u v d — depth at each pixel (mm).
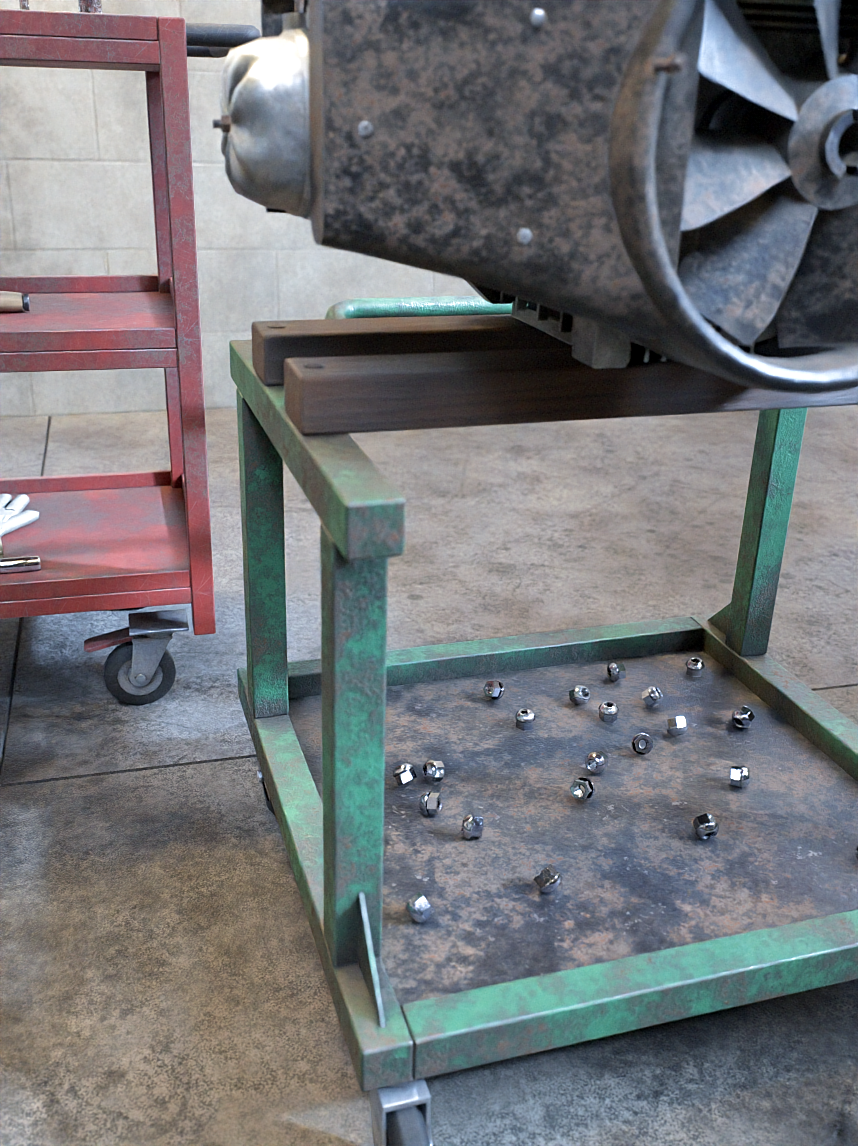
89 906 1197
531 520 2346
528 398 869
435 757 1234
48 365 1331
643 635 1469
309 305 3059
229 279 2976
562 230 703
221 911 1196
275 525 1158
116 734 1519
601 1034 879
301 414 821
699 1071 1015
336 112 717
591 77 664
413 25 687
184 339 1359
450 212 724
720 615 1481
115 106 2745
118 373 2995
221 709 1588
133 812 1355
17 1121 945
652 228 673
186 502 1441
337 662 782
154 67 1368
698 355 730
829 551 2230
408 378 833
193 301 1345
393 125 713
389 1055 819
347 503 697
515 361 880
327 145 725
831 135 695
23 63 1372
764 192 740
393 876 1043
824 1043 1050
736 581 1407
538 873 1053
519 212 709
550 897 1022
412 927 979
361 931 870
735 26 682
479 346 1010
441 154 712
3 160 2727
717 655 1467
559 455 2788
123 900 1207
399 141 715
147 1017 1056
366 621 776
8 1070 994
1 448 2708
